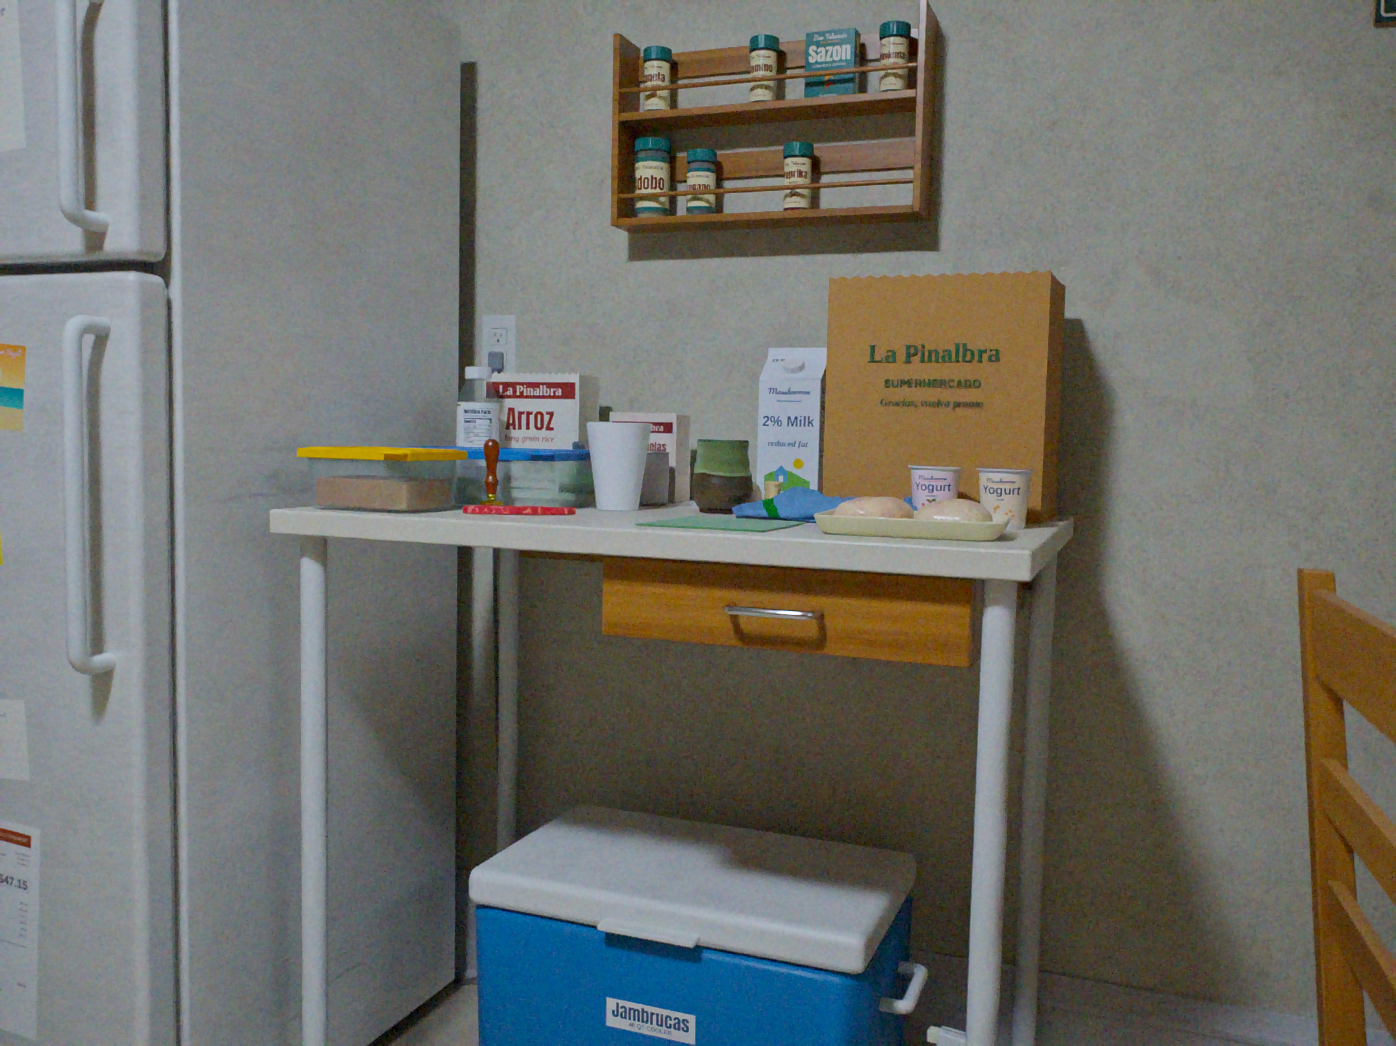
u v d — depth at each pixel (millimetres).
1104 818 1778
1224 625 1702
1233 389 1678
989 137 1777
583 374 1905
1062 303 1676
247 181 1552
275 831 1661
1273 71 1636
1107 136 1717
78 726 1463
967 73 1782
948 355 1595
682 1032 1589
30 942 1517
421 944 2012
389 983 1932
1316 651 1039
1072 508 1767
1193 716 1724
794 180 1826
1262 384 1665
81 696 1458
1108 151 1718
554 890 1646
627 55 1923
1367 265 1609
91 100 1393
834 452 1668
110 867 1458
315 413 1698
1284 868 1693
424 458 1500
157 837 1463
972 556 1211
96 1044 1486
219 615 1542
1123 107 1707
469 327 2119
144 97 1391
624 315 2009
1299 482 1655
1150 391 1718
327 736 1585
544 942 1655
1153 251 1705
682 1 1937
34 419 1458
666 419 1853
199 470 1498
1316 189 1626
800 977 1520
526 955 1668
